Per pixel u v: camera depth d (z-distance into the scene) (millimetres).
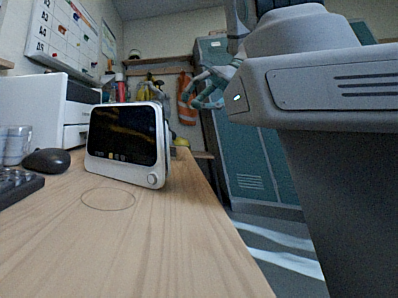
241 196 1733
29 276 119
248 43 380
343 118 164
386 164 219
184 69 2736
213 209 212
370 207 219
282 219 1612
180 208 213
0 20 826
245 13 399
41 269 124
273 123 186
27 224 176
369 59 168
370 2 2291
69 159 348
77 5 1561
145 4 2955
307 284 976
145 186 272
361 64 168
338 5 2395
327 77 176
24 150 422
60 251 141
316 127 173
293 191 1629
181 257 137
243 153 1838
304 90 181
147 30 3237
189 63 2790
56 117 510
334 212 243
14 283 114
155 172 272
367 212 220
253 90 203
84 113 653
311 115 174
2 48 794
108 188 269
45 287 111
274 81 194
